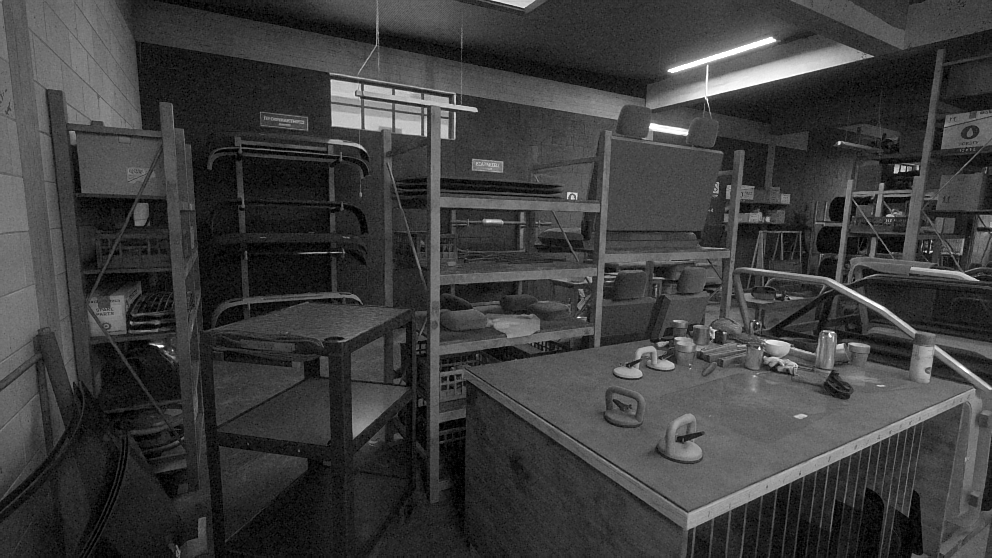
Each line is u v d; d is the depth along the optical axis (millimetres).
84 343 2225
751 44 5563
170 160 2296
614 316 3101
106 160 2222
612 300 3093
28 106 1848
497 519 1831
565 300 7616
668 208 3305
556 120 7071
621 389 1492
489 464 1866
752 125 9391
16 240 1670
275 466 2802
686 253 3219
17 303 1647
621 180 3008
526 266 2660
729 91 6599
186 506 2405
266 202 5130
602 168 2755
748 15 5193
